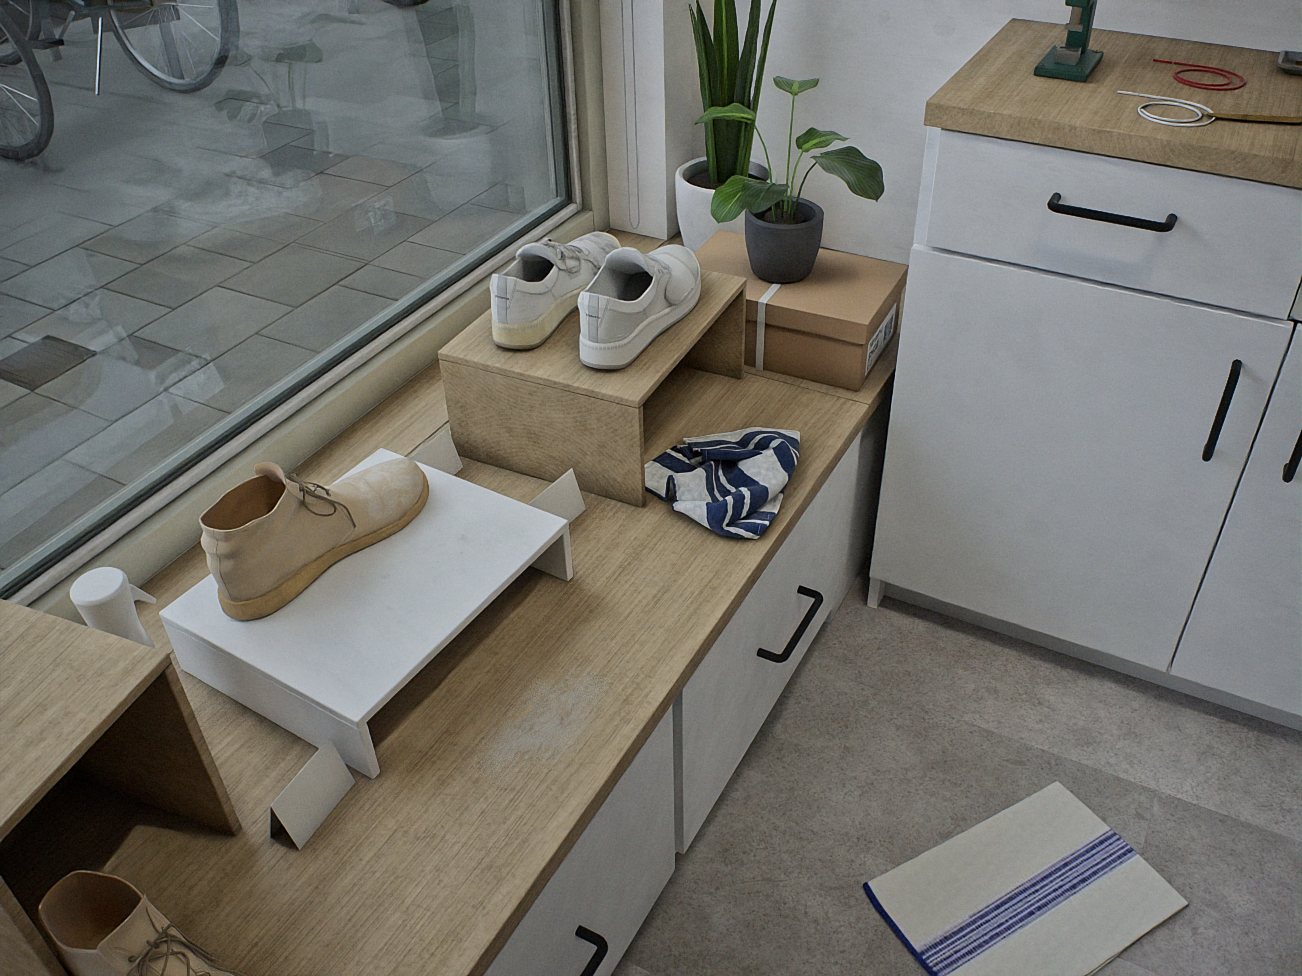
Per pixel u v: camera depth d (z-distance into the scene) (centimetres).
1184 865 152.4
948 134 141.0
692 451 155.3
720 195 157.4
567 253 150.6
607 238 161.5
